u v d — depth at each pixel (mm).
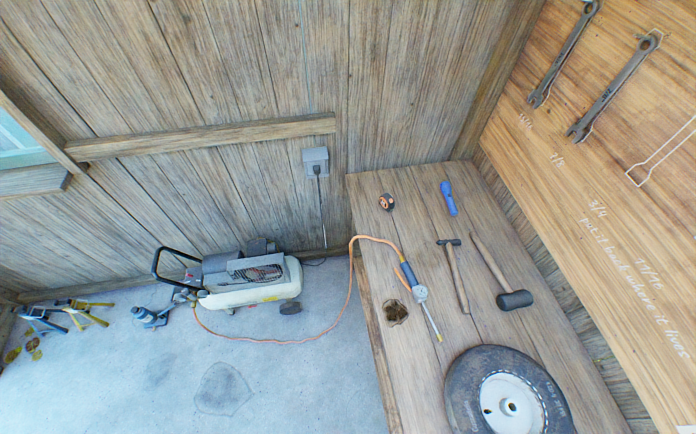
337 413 1585
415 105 1196
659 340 691
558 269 988
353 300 1937
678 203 618
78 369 1723
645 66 640
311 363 1726
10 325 1835
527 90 995
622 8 665
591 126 790
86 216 1419
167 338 1817
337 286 1994
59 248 1588
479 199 1264
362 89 1098
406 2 884
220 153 1237
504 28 985
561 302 995
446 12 925
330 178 1476
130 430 1553
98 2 762
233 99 1049
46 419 1579
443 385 868
